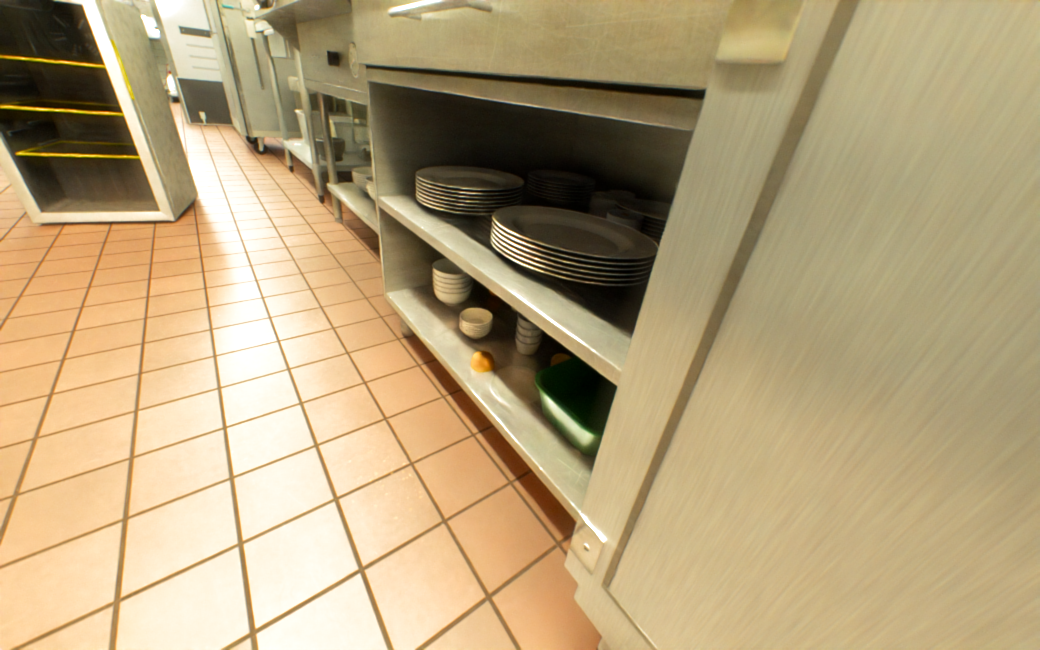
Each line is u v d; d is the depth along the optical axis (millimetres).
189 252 1582
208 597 583
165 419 856
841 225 162
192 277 1409
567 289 640
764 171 180
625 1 328
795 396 193
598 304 604
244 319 1214
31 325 1086
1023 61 118
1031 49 117
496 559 671
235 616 567
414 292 1176
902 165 144
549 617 605
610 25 344
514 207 784
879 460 171
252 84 3071
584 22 365
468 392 839
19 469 725
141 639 534
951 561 160
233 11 2827
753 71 174
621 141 1170
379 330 1237
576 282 667
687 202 213
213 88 4323
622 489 314
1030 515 139
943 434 153
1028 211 124
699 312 223
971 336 140
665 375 253
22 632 528
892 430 165
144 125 1658
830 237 166
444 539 692
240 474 761
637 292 657
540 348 985
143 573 601
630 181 1178
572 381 829
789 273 182
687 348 235
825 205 165
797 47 160
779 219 180
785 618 226
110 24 1492
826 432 185
